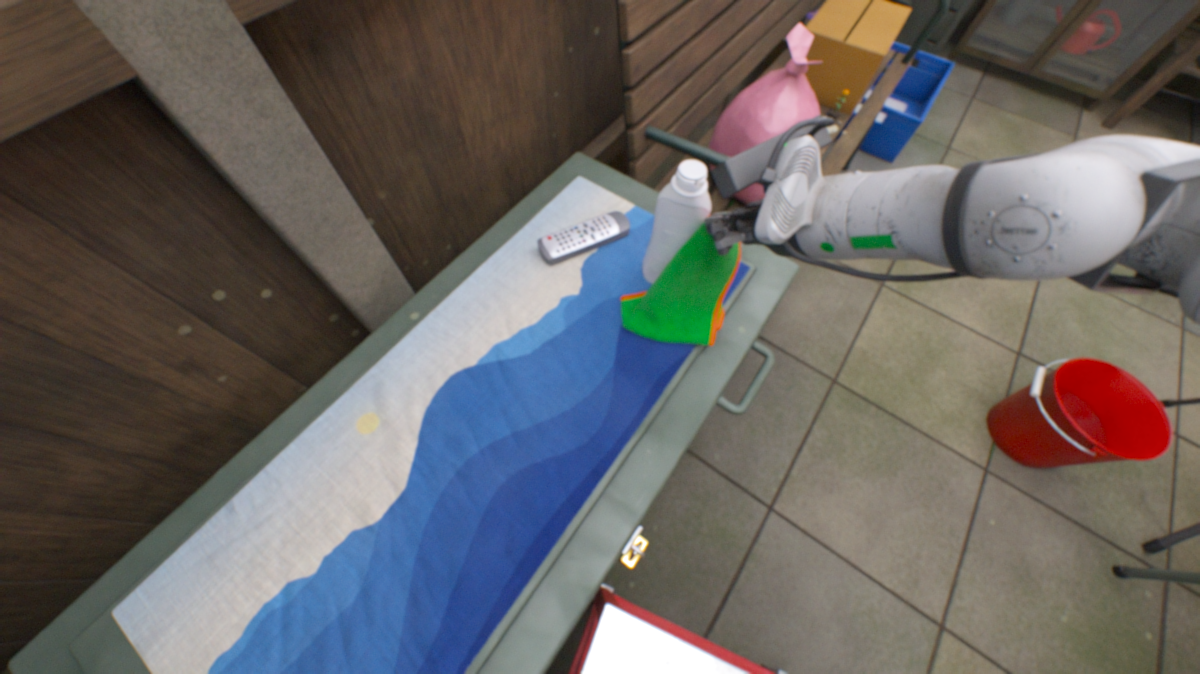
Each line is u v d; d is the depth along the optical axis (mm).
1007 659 964
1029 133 1872
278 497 556
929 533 1092
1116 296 1456
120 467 575
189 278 526
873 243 326
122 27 342
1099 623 998
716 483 1147
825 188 359
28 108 326
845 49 1128
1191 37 1753
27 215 384
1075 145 232
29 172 374
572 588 522
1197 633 987
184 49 380
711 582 1036
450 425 604
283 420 618
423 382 635
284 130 482
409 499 557
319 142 566
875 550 1072
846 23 1165
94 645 477
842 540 1083
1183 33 1767
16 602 553
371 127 616
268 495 557
